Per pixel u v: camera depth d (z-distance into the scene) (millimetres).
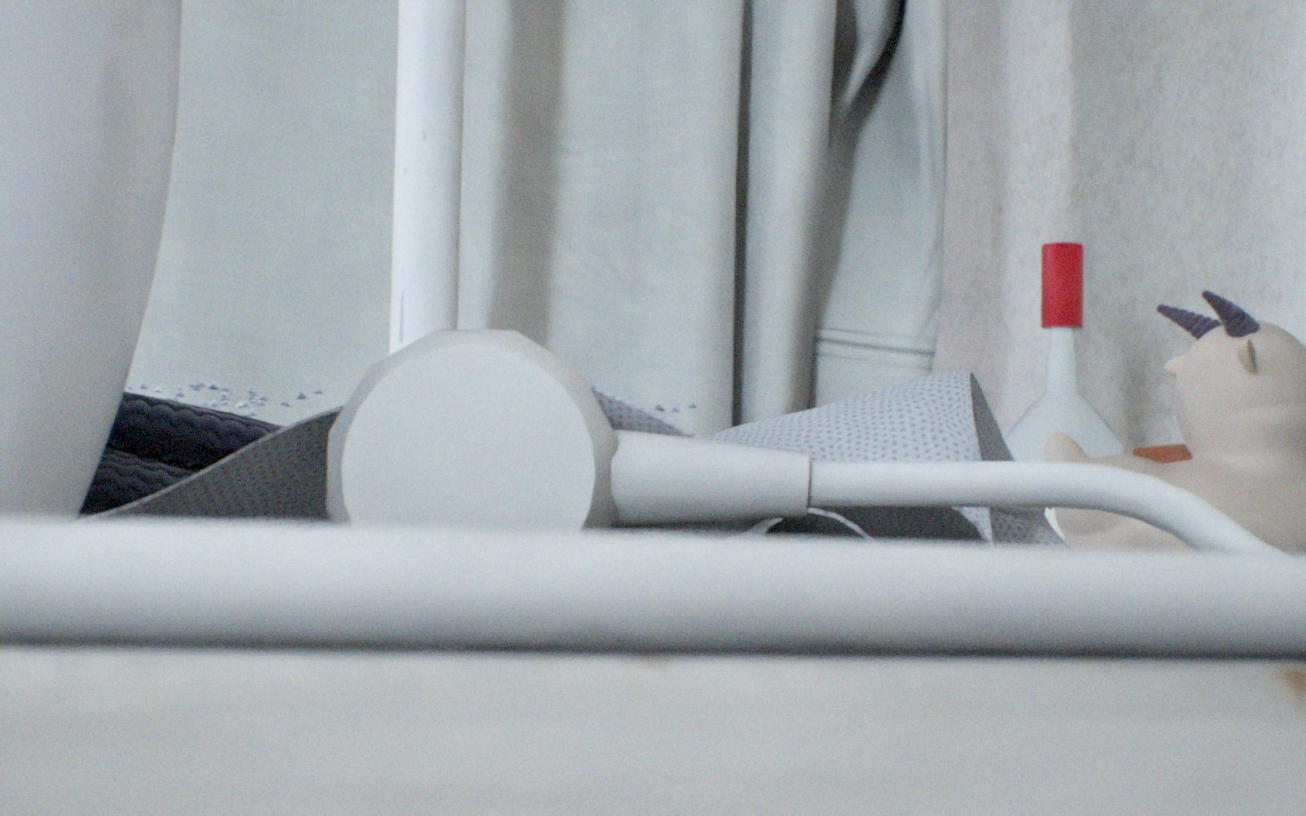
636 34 992
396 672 106
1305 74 887
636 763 107
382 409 302
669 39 984
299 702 103
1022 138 1113
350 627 112
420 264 867
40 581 110
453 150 876
